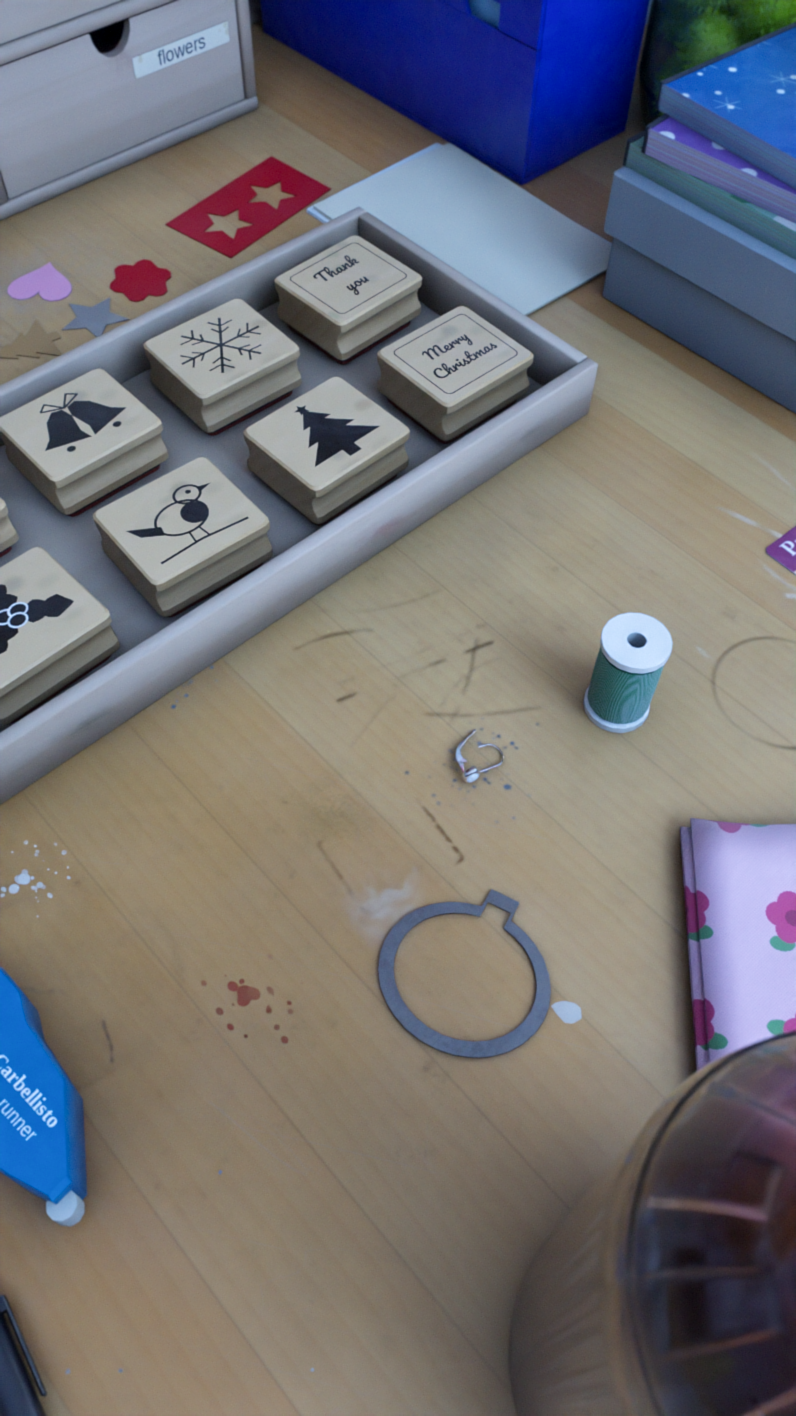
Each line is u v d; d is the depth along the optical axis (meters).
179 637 0.417
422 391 0.493
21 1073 0.330
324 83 0.703
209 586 0.447
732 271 0.508
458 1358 0.310
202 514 0.446
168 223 0.615
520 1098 0.350
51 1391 0.305
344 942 0.379
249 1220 0.330
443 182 0.637
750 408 0.535
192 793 0.411
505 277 0.587
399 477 0.499
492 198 0.628
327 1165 0.338
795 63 0.515
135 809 0.407
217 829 0.403
